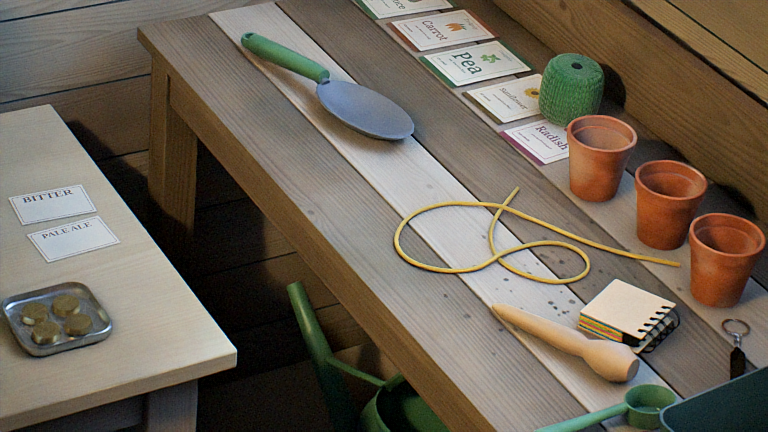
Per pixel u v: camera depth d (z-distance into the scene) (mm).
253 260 2797
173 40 2386
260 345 2886
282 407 2729
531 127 2269
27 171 2273
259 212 2759
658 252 2061
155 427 2038
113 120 2547
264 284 2831
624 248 2065
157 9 2500
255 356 2891
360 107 2266
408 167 2170
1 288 2065
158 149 2460
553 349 1892
